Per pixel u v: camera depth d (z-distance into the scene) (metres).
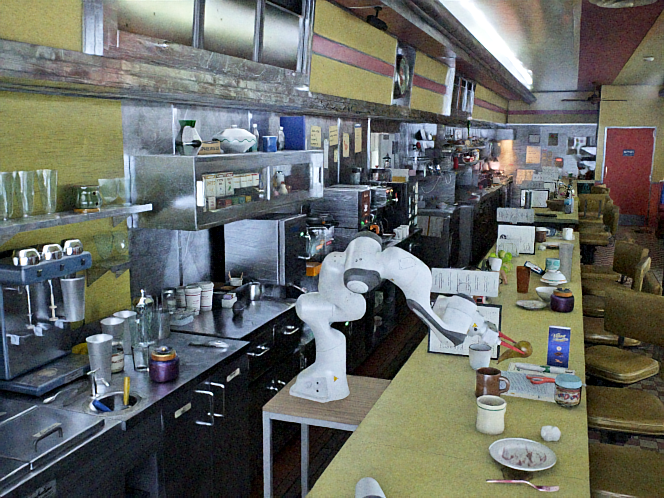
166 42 2.486
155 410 2.317
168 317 3.032
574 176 15.260
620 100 12.476
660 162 13.111
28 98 2.555
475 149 12.535
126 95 2.808
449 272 2.790
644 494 2.178
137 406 2.271
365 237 2.092
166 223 3.142
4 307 2.347
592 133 14.975
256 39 3.300
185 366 2.670
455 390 2.330
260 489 3.405
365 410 2.256
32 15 1.980
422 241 8.533
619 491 2.200
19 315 2.414
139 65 2.463
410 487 1.685
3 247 2.488
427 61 6.985
